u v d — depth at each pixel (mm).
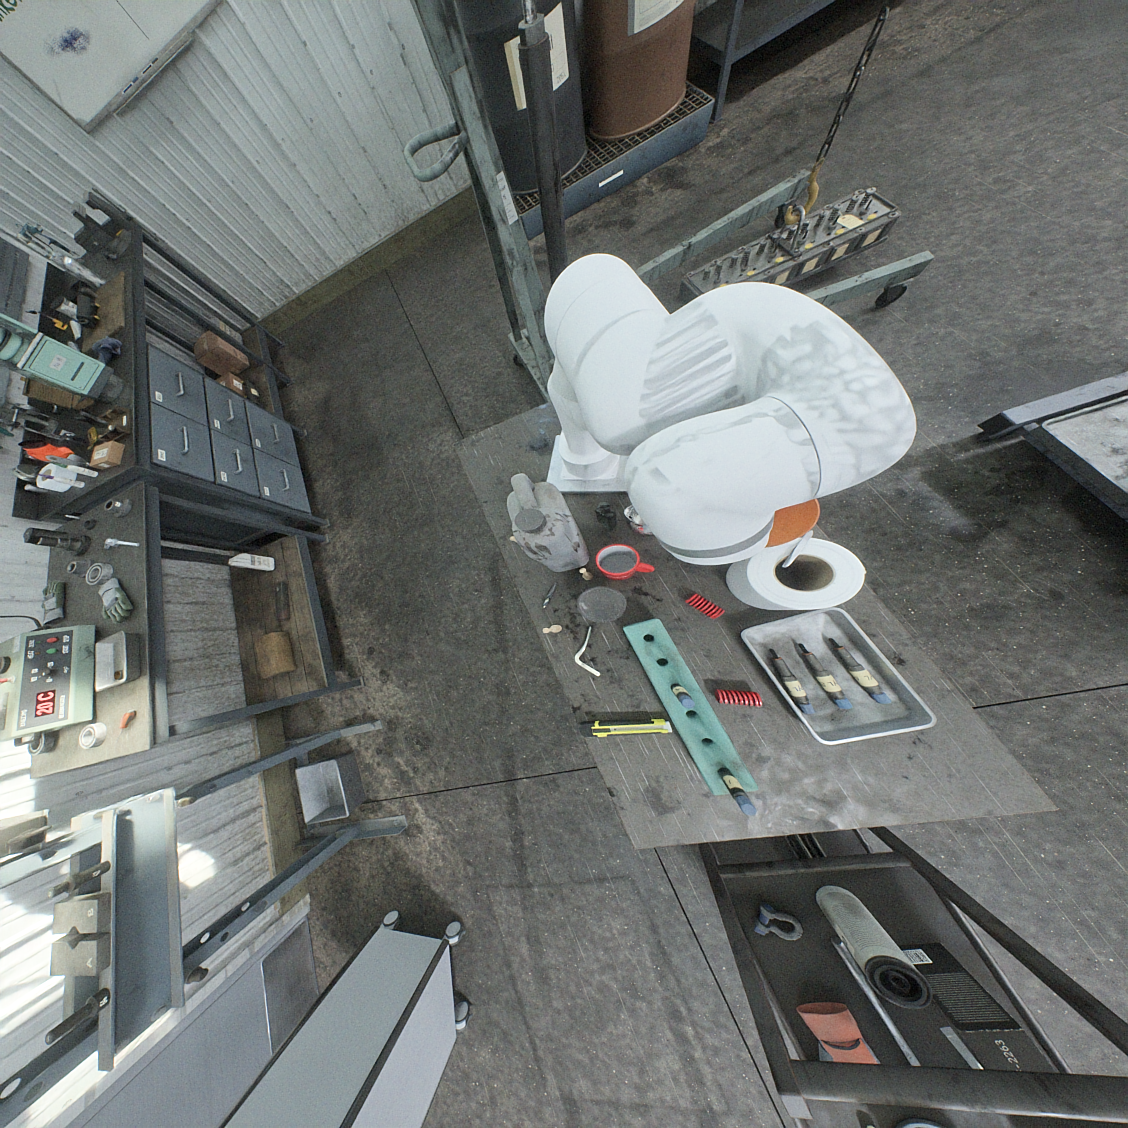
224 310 2525
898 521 1219
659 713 575
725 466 135
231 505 1719
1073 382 1152
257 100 1691
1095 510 1069
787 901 732
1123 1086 358
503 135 1751
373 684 1758
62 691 1019
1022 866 959
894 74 1595
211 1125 1103
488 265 2173
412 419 2085
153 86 1584
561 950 1254
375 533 1977
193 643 1711
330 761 1589
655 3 1428
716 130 1845
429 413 2052
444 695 1621
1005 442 1174
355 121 1832
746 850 1029
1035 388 1181
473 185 1002
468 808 1471
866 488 1271
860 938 597
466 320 2126
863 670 486
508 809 1419
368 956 1270
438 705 1619
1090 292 1191
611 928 1222
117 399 1404
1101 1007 416
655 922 1186
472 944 1350
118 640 1089
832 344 125
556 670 644
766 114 1768
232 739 1660
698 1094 1061
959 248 1350
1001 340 1241
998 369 1225
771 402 136
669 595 611
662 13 1456
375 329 2389
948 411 1244
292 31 1540
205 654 1734
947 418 1241
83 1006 791
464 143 841
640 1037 1133
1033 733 1007
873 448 124
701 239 1507
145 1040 1061
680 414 181
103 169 1774
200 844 1388
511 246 1035
